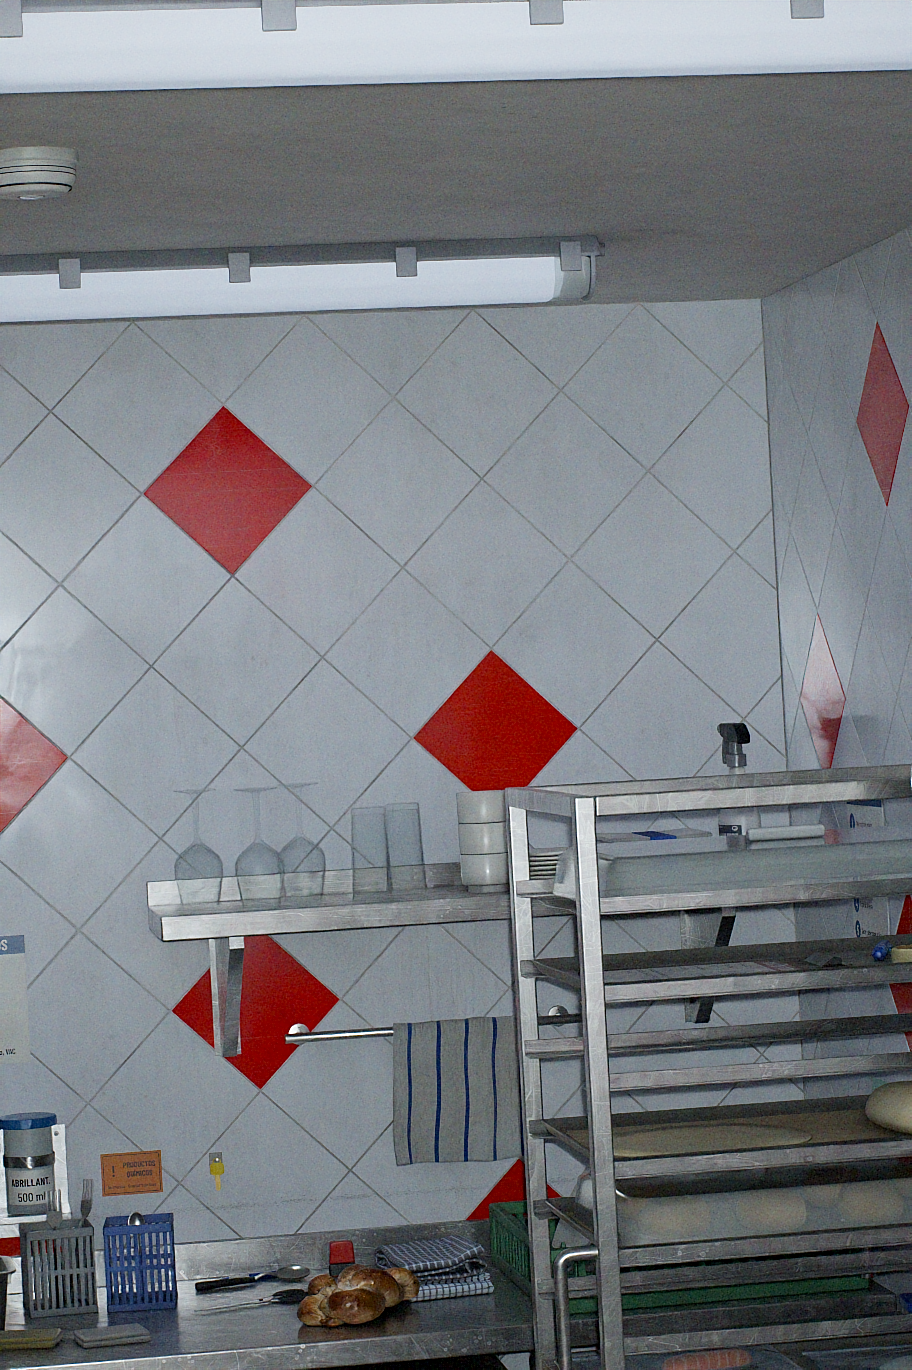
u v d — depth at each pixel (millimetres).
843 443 5335
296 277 4758
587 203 4508
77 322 5601
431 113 3725
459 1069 5629
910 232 4925
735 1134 4287
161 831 5624
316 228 4610
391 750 5685
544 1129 4459
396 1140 5602
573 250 4812
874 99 3792
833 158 4223
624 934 5744
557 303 5707
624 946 5744
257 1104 5645
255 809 5648
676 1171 4047
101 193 4184
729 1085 5771
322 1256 5637
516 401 5722
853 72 3610
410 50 2973
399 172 4144
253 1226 5643
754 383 5787
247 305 4768
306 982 5659
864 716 5301
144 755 5620
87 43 2922
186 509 5634
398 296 4796
